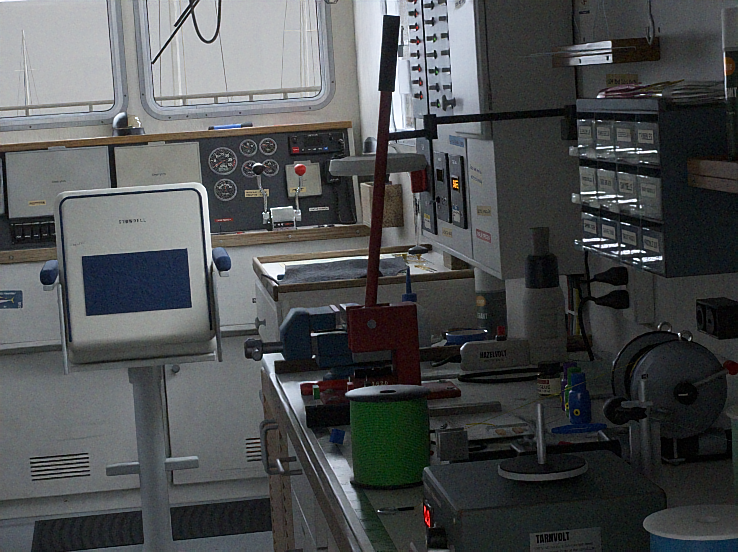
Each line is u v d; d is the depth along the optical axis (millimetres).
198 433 6274
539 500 1756
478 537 1739
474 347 3152
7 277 6059
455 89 3573
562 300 3158
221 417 6279
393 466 2271
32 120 6551
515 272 3363
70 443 6222
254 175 6451
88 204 5163
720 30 2472
